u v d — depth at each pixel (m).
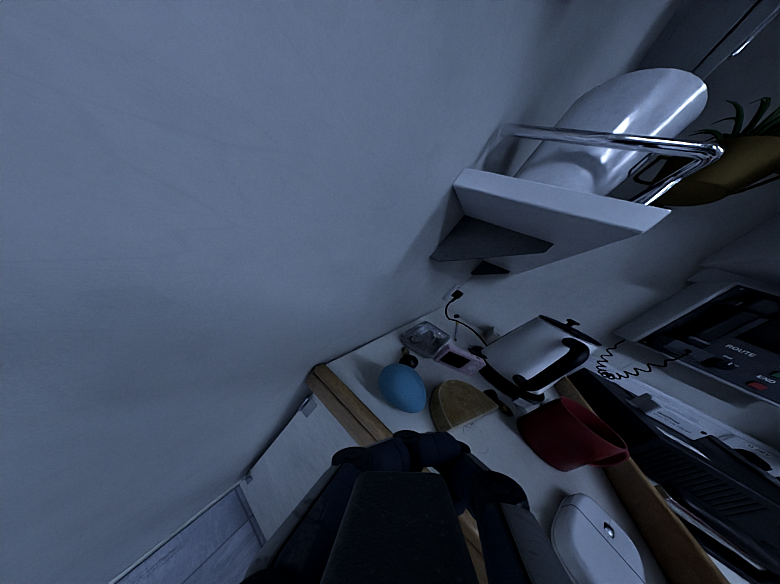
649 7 0.157
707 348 0.435
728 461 0.333
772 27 0.424
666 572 0.187
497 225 0.198
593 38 0.135
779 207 0.434
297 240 0.089
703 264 0.482
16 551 0.114
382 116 0.075
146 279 0.061
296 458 0.323
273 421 0.304
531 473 0.233
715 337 0.407
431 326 0.528
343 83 0.059
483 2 0.070
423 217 0.155
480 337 0.651
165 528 0.333
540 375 0.314
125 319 0.066
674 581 0.180
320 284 0.126
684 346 0.421
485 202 0.152
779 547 0.258
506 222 0.177
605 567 0.156
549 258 0.236
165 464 0.162
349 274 0.142
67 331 0.058
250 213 0.068
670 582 0.182
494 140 0.144
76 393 0.072
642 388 0.528
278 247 0.085
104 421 0.090
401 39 0.061
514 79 0.110
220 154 0.053
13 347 0.052
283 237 0.083
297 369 0.210
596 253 0.589
